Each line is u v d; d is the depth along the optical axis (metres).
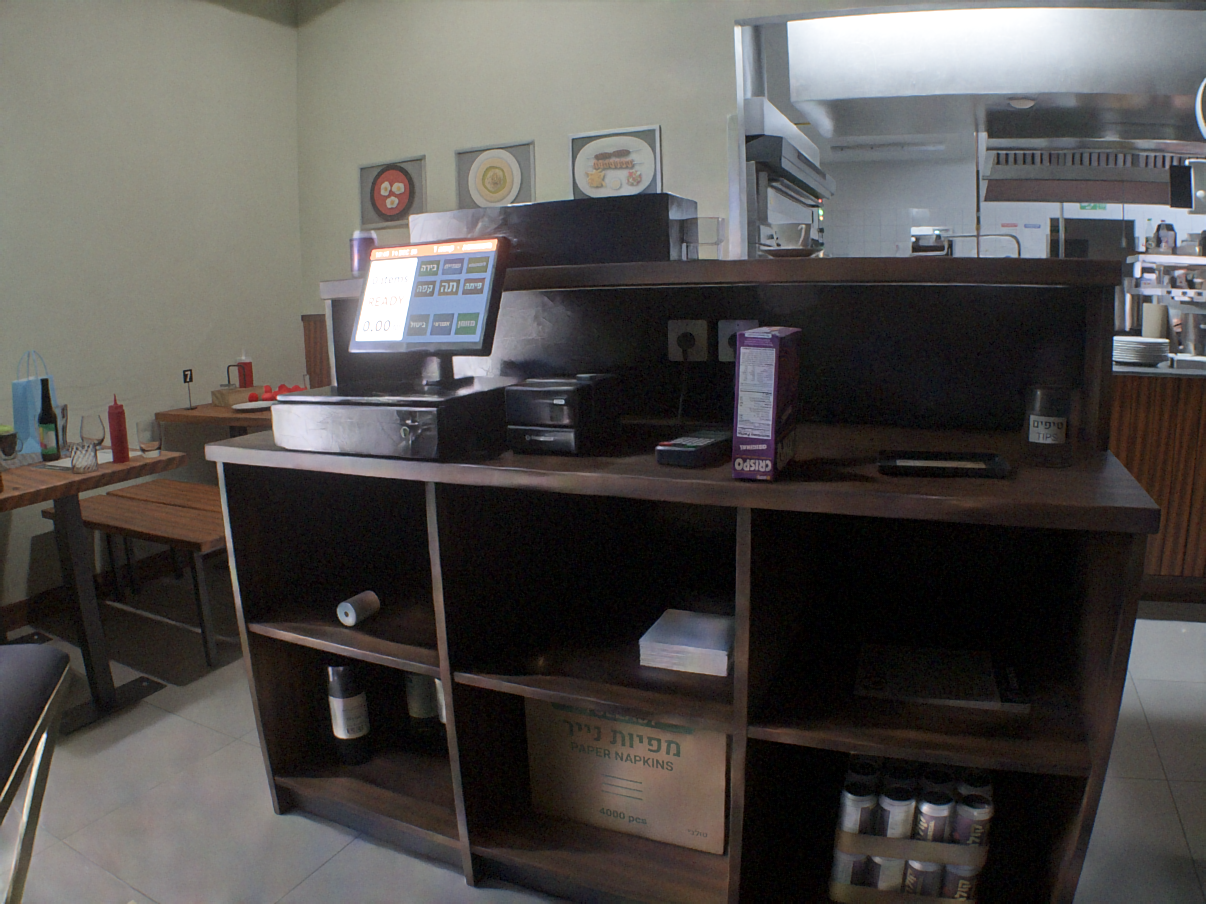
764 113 3.470
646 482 1.210
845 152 8.575
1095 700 1.088
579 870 1.447
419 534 2.144
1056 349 1.463
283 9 3.868
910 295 1.559
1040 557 1.536
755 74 4.276
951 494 1.051
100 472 2.072
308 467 1.479
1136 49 2.904
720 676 1.422
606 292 1.816
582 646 1.567
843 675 1.400
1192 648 2.378
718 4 3.119
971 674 1.345
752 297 1.688
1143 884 1.355
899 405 1.605
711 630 1.508
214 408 3.436
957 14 3.186
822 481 1.151
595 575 1.950
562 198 3.542
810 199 4.276
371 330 1.576
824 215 9.859
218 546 2.494
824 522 1.707
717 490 1.168
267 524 1.731
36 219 2.773
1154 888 1.336
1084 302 1.426
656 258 1.573
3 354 2.694
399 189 3.870
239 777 1.905
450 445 1.369
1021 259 1.283
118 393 3.217
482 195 3.693
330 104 3.964
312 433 1.455
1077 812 1.081
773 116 3.632
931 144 8.169
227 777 1.900
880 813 1.273
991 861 1.376
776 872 1.417
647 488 1.211
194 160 3.486
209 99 3.518
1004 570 1.570
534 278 1.651
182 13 3.287
